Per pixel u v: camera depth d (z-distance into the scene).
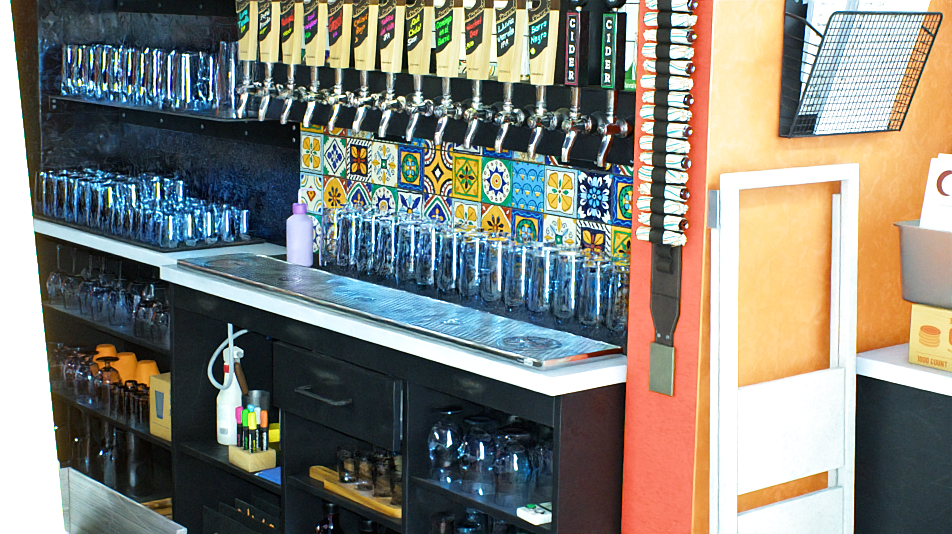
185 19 4.816
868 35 3.017
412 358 3.403
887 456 3.222
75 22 5.058
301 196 4.407
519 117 3.413
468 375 3.262
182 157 4.907
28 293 0.764
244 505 4.330
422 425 3.477
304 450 3.879
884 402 3.215
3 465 0.754
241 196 4.664
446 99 3.553
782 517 3.096
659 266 3.028
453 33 3.510
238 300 3.881
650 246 3.060
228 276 3.942
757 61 2.977
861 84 3.081
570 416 3.075
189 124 4.845
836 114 3.077
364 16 3.749
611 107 3.157
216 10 4.664
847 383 3.184
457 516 3.578
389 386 3.439
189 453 4.216
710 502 3.019
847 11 2.941
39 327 0.767
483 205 3.814
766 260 3.073
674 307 3.021
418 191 4.007
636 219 3.082
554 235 3.630
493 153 3.767
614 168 3.463
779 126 3.036
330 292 3.738
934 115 3.351
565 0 3.395
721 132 2.941
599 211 3.510
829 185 3.163
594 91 3.297
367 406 3.509
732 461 2.984
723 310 2.946
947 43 3.345
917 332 3.157
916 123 3.316
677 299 3.013
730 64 2.931
